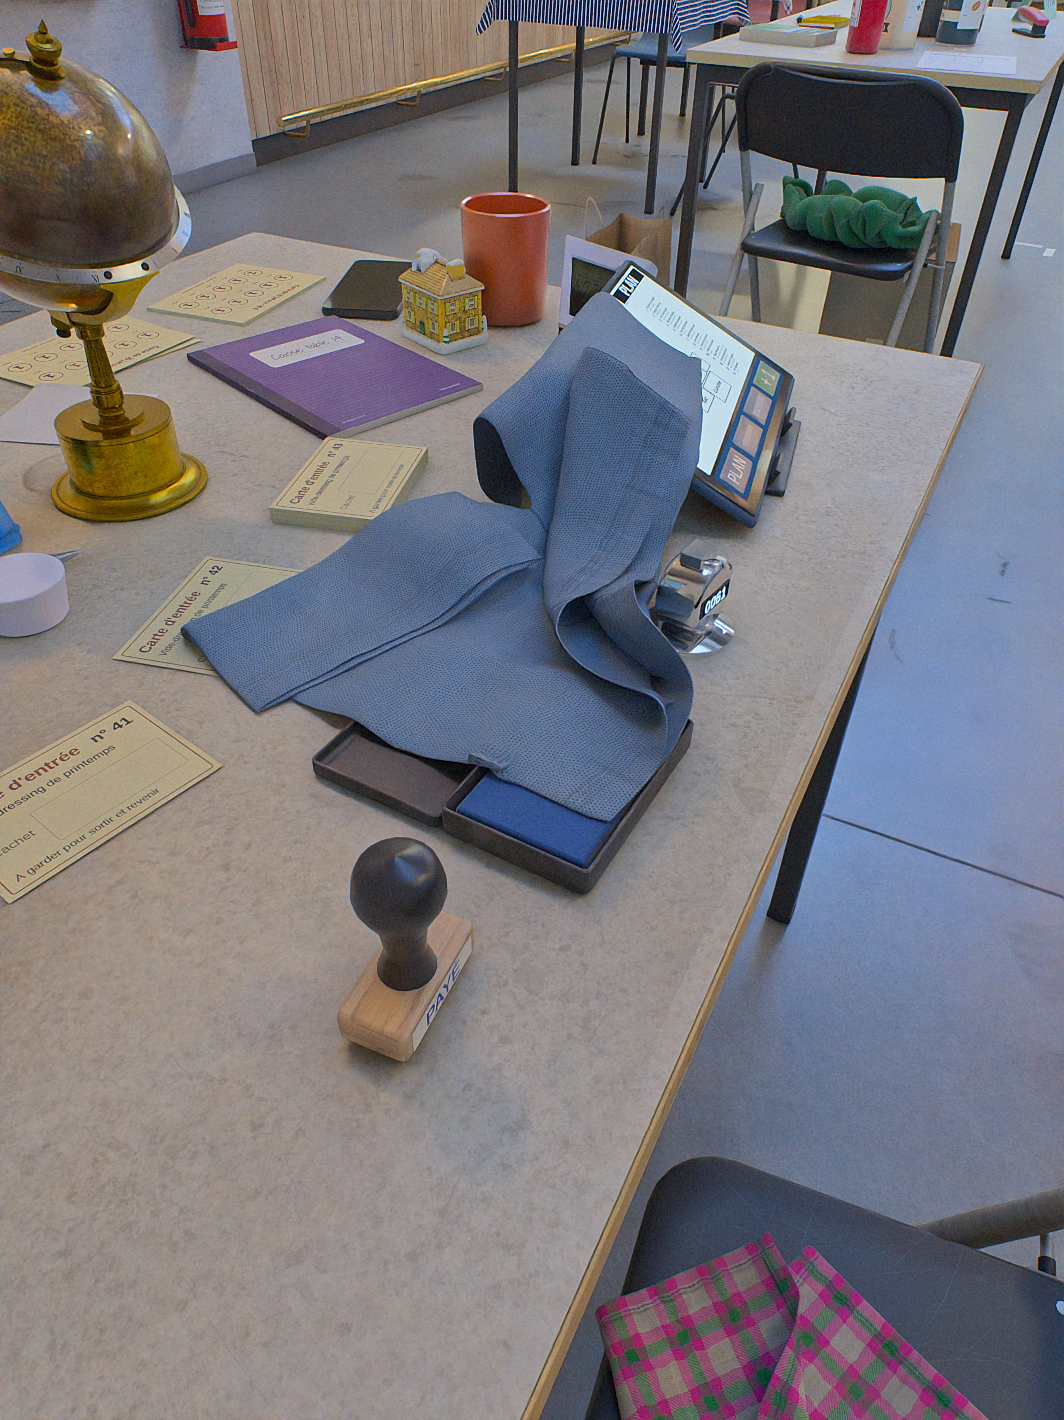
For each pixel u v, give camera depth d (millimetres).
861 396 804
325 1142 327
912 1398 529
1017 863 1404
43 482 668
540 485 603
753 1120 1107
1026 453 2410
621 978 377
